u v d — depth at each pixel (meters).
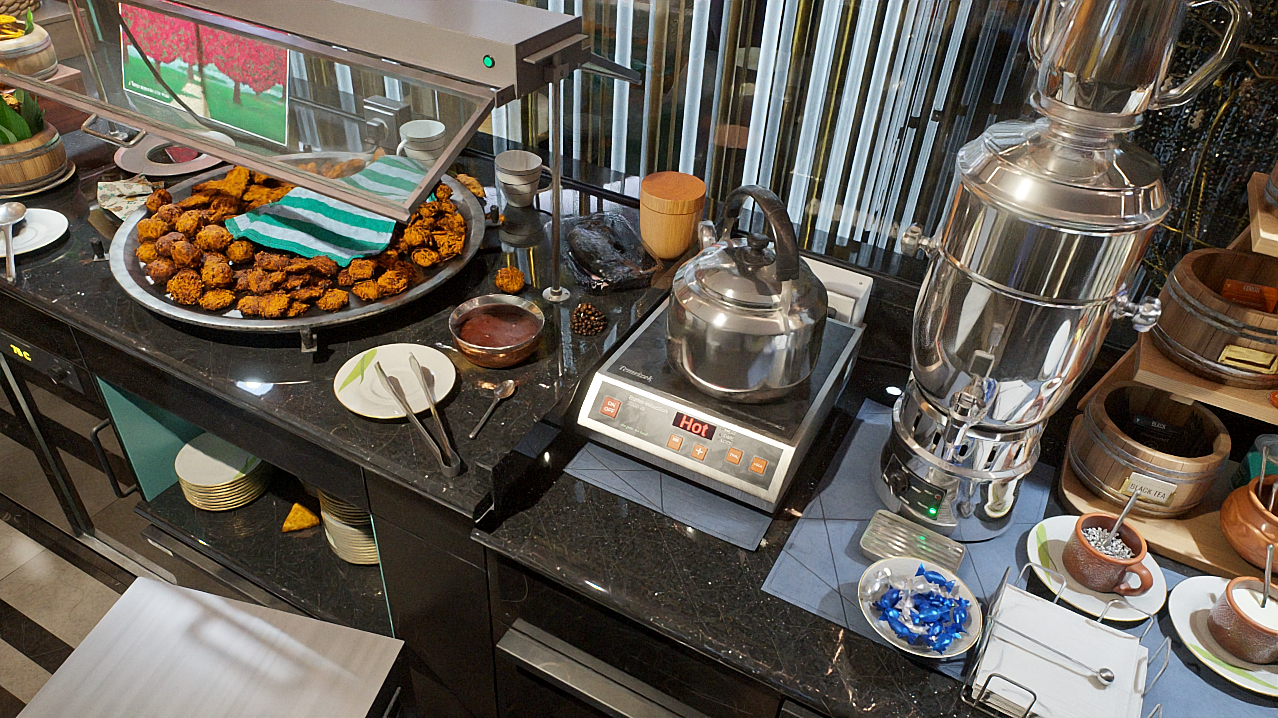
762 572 1.135
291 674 1.193
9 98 1.611
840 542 1.181
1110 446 1.212
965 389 1.054
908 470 1.185
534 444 1.197
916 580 1.096
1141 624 1.102
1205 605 1.119
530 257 1.616
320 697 1.169
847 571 1.142
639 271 1.553
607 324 1.458
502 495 1.161
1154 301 0.985
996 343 0.996
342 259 1.460
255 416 1.345
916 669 1.032
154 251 1.416
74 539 2.197
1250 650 1.040
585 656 1.243
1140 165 0.919
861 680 1.016
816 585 1.120
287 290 1.391
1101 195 0.885
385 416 1.216
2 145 1.619
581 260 1.572
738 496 1.193
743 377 1.194
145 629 1.235
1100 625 1.055
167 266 1.386
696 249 1.583
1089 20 0.843
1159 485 1.182
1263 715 1.008
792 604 1.097
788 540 1.178
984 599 1.118
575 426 1.279
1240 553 1.150
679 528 1.187
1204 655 1.050
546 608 1.226
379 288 1.389
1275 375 1.102
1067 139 0.916
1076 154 0.910
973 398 0.990
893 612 1.036
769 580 1.122
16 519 2.237
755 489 1.179
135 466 1.697
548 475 1.252
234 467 1.740
